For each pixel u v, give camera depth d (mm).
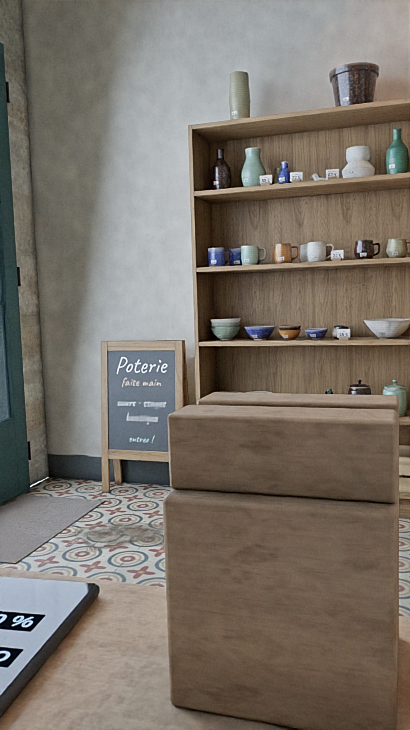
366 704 255
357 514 248
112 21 3195
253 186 2784
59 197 3396
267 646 266
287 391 3111
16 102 3298
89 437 3497
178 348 3130
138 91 3193
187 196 3172
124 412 3237
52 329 3497
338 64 2880
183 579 275
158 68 3147
